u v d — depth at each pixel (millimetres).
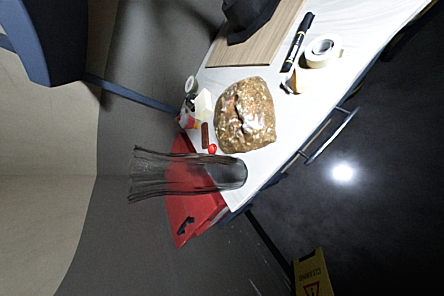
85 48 249
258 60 242
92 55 279
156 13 301
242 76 283
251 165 226
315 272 522
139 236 441
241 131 178
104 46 283
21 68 230
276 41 213
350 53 130
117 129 463
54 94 277
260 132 163
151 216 546
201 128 364
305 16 165
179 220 446
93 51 275
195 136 411
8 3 133
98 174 526
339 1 142
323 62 146
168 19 329
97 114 383
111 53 304
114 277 292
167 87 480
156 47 366
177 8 320
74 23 197
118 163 563
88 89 322
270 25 229
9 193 300
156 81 440
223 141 206
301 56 182
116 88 346
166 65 423
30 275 233
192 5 334
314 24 168
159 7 295
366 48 117
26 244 255
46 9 154
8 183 312
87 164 463
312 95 164
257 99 160
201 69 476
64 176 412
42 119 291
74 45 210
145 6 277
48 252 260
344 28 136
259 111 158
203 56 476
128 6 259
